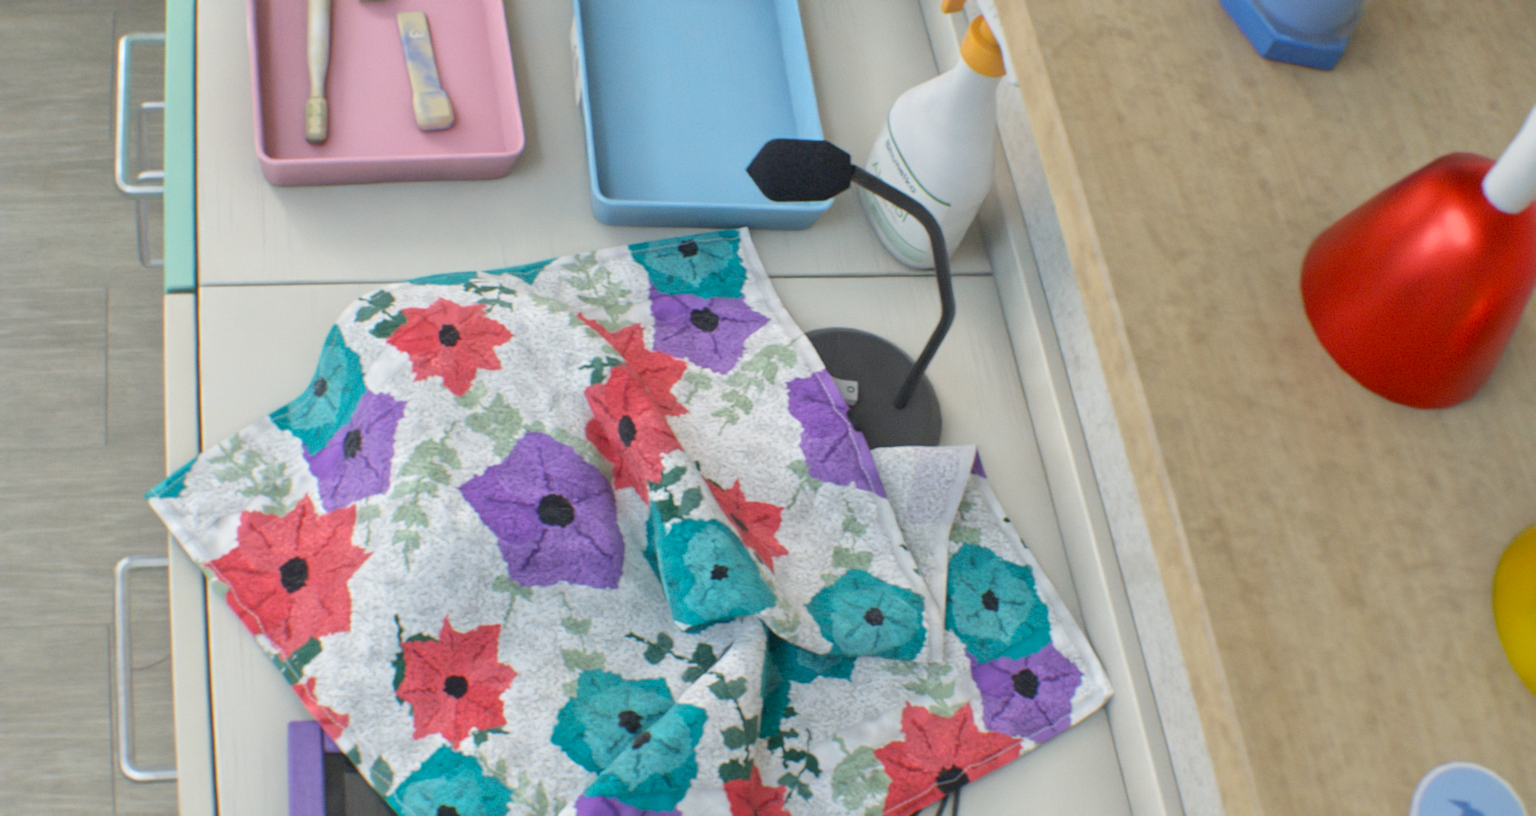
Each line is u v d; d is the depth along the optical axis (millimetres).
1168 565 529
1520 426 575
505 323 1044
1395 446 558
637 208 1138
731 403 1100
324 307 1080
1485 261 528
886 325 1171
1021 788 1036
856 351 1126
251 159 1119
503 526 977
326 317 1078
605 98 1202
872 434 1099
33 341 1853
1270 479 540
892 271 1193
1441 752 507
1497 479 561
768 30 1265
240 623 973
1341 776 496
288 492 1011
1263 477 539
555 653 974
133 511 1791
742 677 974
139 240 1600
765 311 1144
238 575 982
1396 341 552
